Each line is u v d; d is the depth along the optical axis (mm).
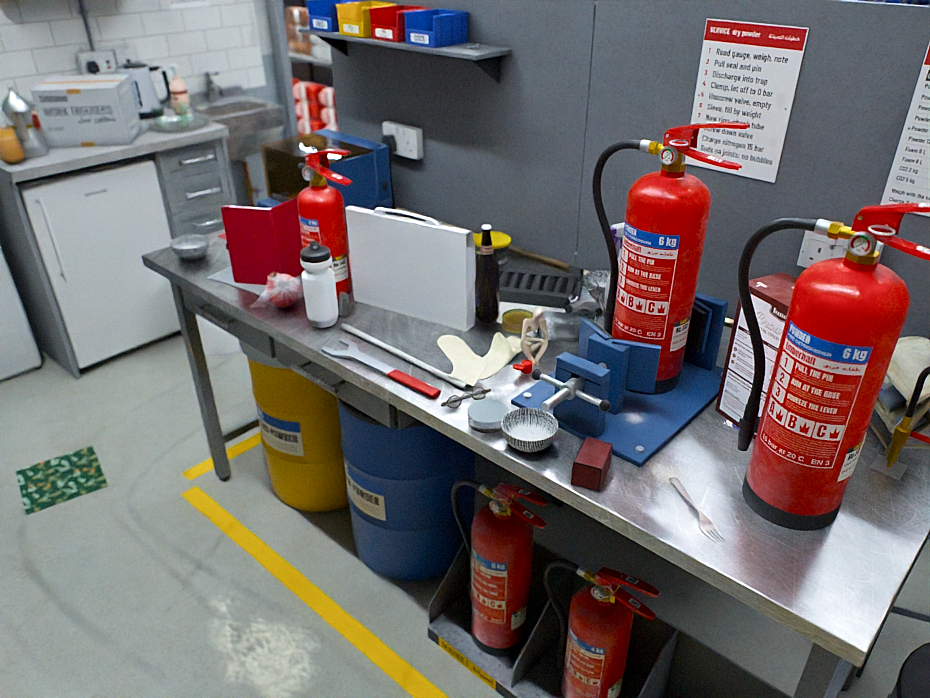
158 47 3437
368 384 1567
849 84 1384
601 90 1738
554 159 1908
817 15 1374
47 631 2032
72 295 2975
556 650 1802
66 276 2889
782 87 1463
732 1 1465
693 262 1355
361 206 2240
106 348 3164
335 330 1740
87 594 2142
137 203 3039
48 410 2926
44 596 2135
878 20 1313
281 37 3803
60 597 2132
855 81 1376
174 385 3080
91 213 2916
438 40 1855
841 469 1120
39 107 2793
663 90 1635
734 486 1272
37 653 1972
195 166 3172
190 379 3120
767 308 1276
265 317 1795
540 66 1825
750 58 1482
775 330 1272
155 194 3082
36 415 2897
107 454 2690
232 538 2331
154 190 3073
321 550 2290
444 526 2091
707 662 1668
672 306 1388
